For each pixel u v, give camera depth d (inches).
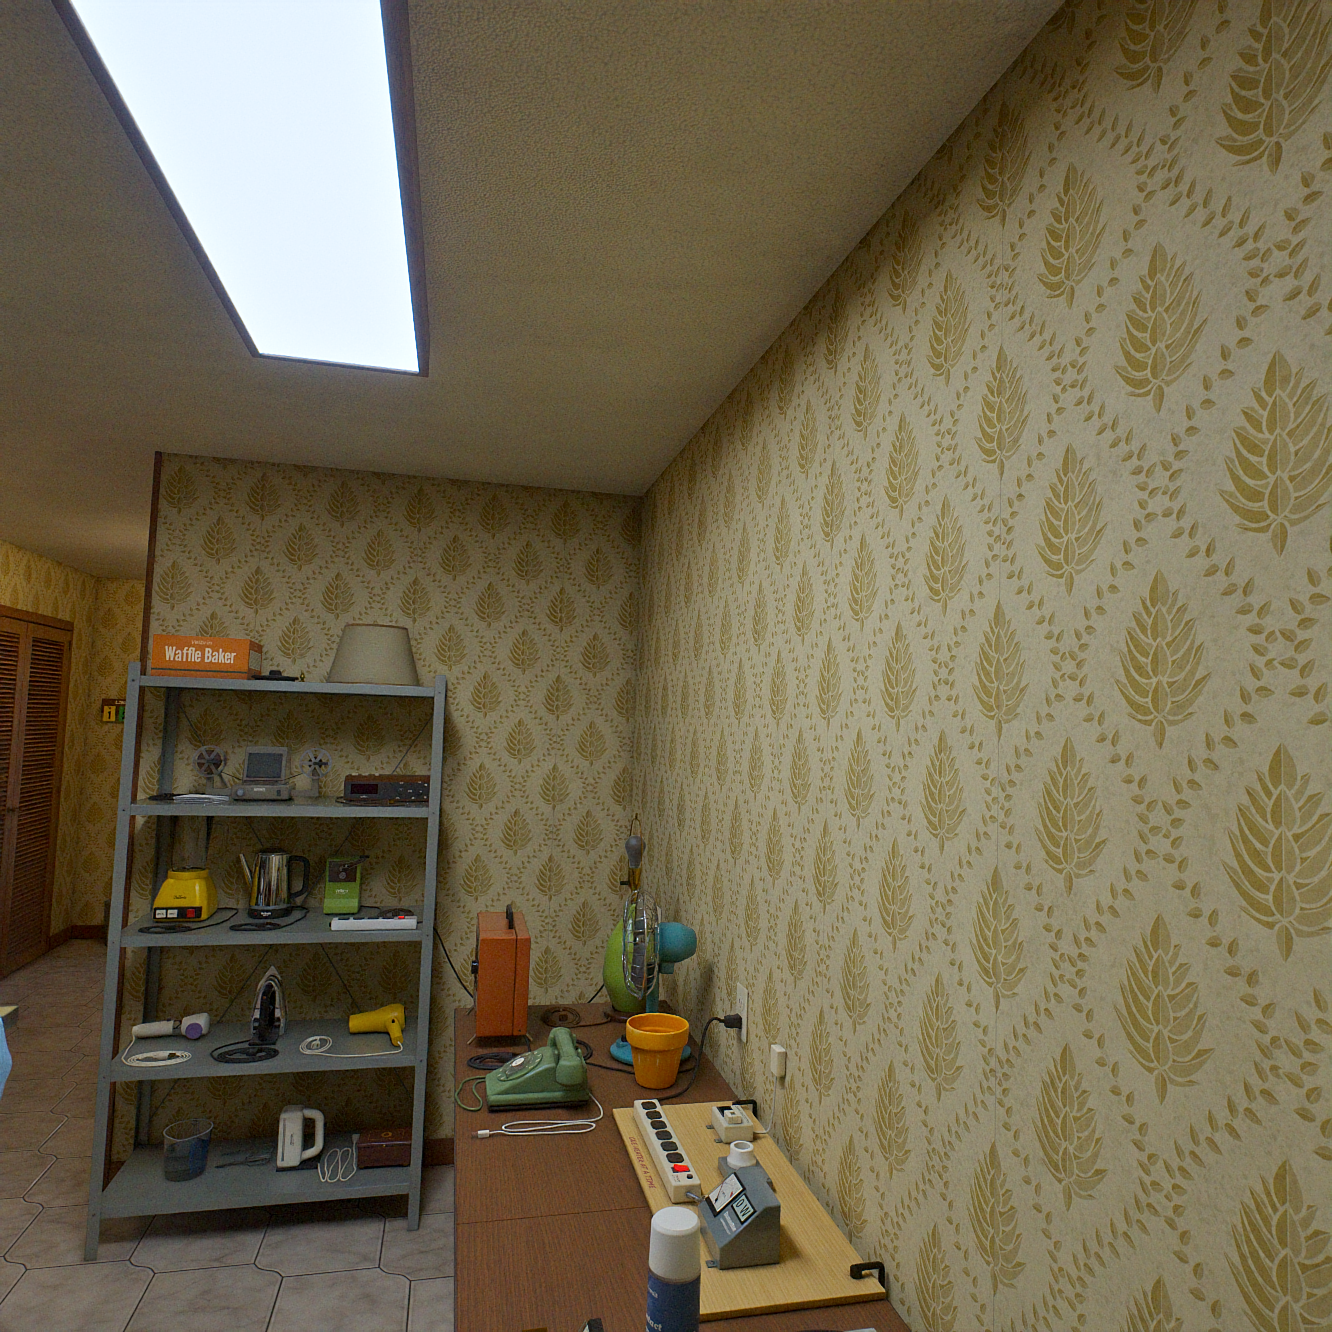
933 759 50.24
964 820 46.92
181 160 51.38
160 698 119.96
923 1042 49.83
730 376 88.70
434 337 81.86
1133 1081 34.68
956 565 48.88
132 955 117.42
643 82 48.31
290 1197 105.58
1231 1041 30.48
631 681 134.86
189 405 102.56
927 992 49.67
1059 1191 38.46
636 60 46.72
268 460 124.14
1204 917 31.81
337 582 126.00
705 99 49.47
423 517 129.23
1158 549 34.74
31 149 55.97
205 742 120.91
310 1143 117.84
